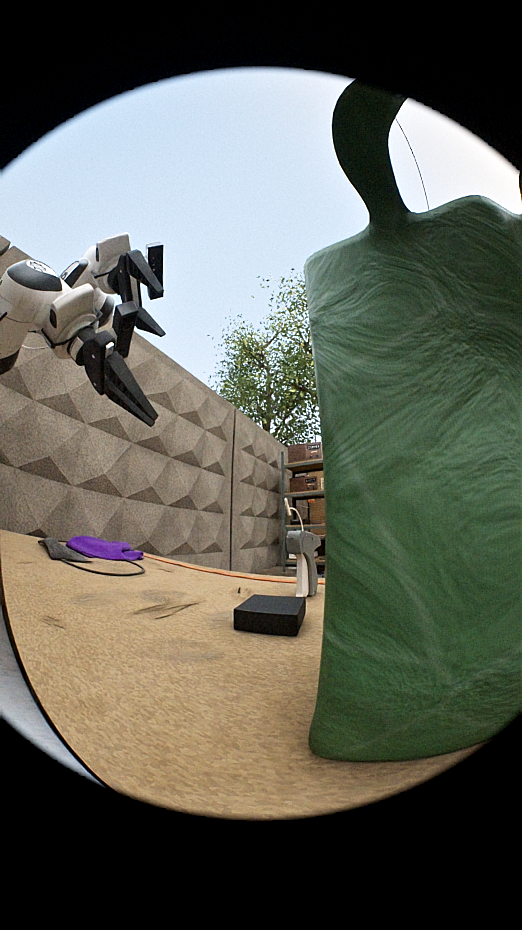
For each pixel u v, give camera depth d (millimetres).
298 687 113
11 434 558
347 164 53
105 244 243
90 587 290
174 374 1525
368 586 67
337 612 69
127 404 306
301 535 382
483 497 58
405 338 96
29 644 72
